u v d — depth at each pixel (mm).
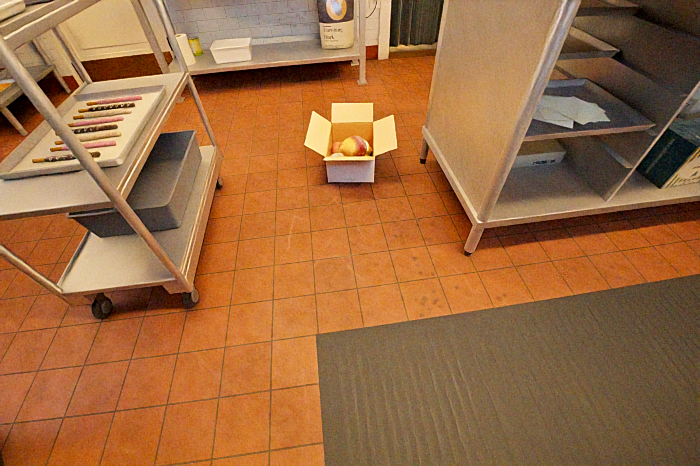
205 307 1078
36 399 883
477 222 1040
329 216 1357
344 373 915
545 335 970
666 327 969
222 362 950
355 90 2181
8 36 456
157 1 984
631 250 1186
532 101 720
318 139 1436
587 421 808
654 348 927
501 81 825
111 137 858
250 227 1327
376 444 794
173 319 1051
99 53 2246
